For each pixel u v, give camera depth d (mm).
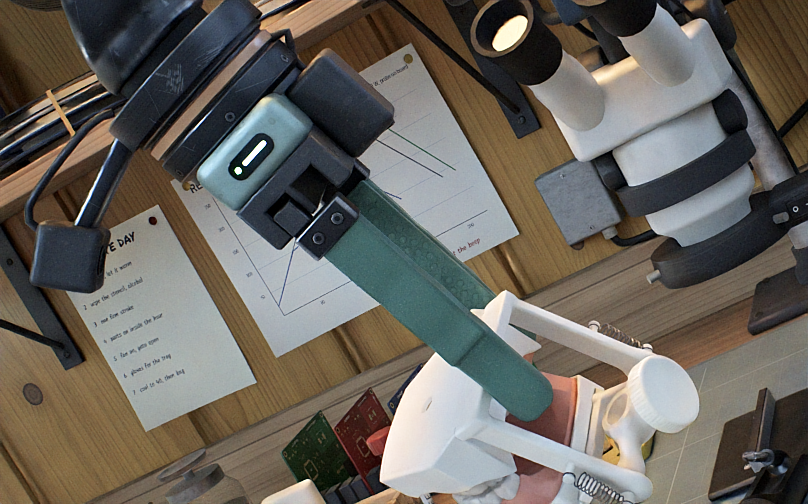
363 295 1411
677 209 870
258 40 499
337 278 1411
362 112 507
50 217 1451
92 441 1521
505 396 508
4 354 1509
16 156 1206
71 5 478
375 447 984
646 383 522
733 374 1122
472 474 517
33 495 1560
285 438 1452
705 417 1061
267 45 505
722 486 898
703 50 841
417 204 1373
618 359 562
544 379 512
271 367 1455
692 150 861
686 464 989
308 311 1427
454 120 1342
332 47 1344
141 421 1497
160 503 1503
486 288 579
